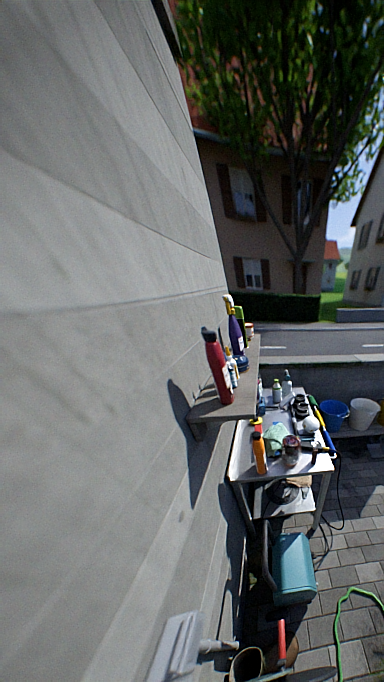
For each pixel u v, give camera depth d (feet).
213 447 2.368
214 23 19.993
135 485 1.077
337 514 5.220
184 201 2.299
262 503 4.405
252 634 3.536
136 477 1.086
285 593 2.800
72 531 0.788
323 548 4.556
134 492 1.069
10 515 0.644
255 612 3.720
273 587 2.671
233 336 2.609
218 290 3.350
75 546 0.799
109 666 0.971
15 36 0.940
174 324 1.657
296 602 3.584
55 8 1.163
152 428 1.240
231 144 27.458
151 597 1.202
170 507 1.387
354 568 4.288
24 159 0.841
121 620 1.010
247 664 3.235
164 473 1.333
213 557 2.189
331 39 22.638
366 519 5.138
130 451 1.055
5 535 0.637
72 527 0.787
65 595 0.779
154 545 1.218
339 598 3.898
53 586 0.744
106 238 1.099
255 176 27.770
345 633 3.571
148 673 1.200
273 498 4.497
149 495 1.180
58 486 0.747
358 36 24.019
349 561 4.373
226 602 2.624
